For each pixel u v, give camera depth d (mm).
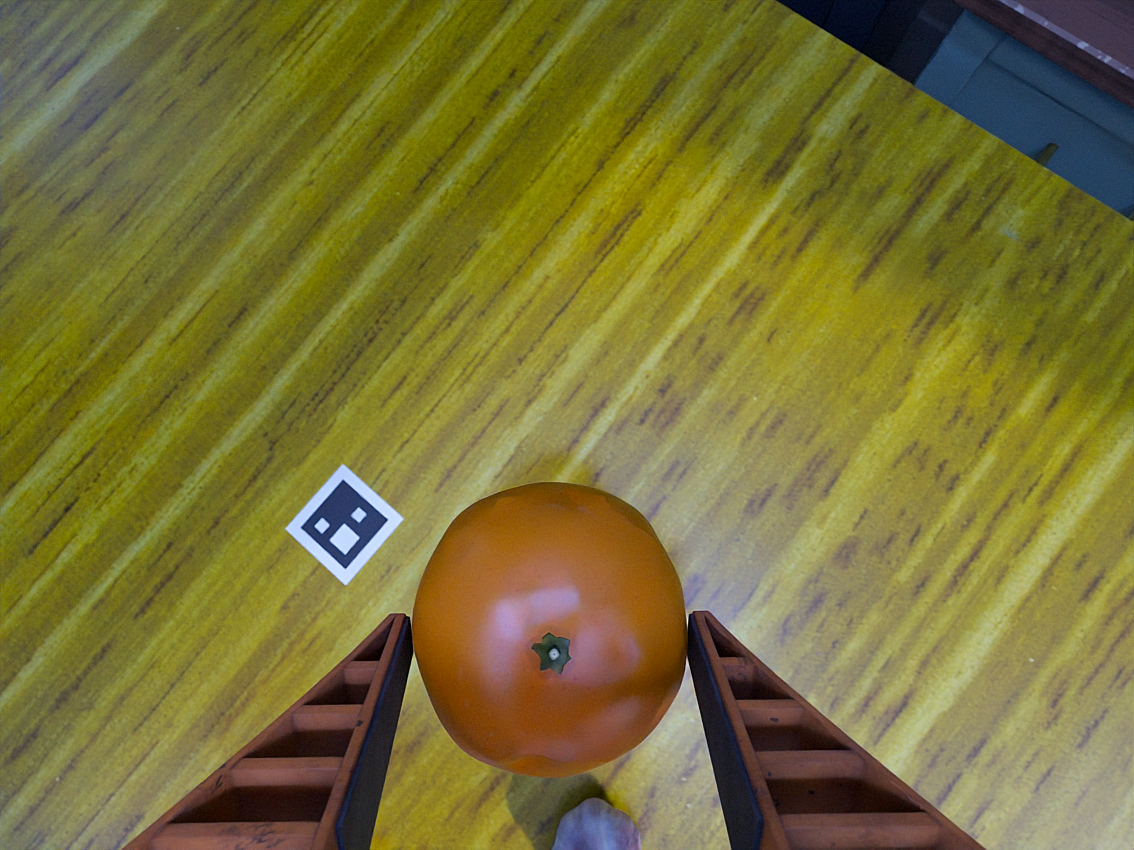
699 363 477
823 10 863
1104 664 431
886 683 435
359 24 537
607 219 499
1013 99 636
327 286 501
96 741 453
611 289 490
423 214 507
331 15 540
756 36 518
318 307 498
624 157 507
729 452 465
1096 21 538
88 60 544
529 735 148
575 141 511
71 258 515
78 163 528
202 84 535
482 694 149
